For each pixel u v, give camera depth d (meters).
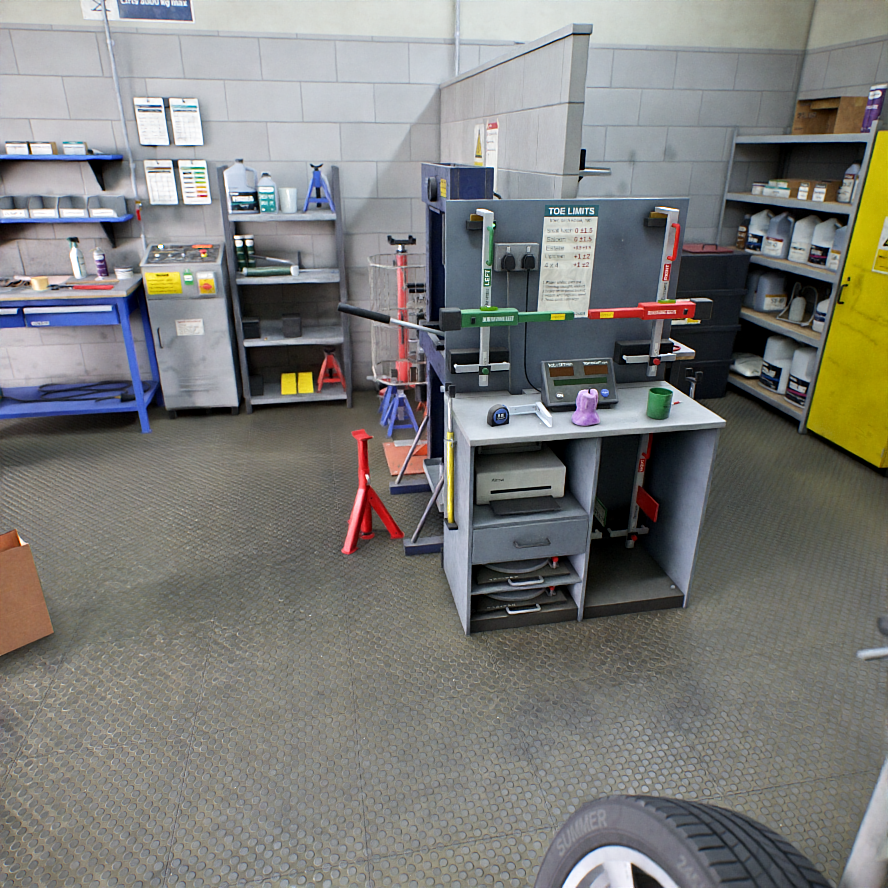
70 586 2.763
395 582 2.797
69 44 3.821
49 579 2.807
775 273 4.674
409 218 4.552
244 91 4.074
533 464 2.460
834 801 1.871
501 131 3.021
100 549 3.016
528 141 2.667
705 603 2.679
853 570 2.894
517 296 2.450
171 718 2.129
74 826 1.792
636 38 4.368
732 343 4.713
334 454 3.957
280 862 1.704
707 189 4.862
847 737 2.074
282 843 1.750
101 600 2.679
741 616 2.606
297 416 4.510
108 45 3.819
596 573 2.760
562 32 2.231
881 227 3.553
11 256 4.194
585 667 2.346
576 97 2.243
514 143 2.847
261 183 4.063
